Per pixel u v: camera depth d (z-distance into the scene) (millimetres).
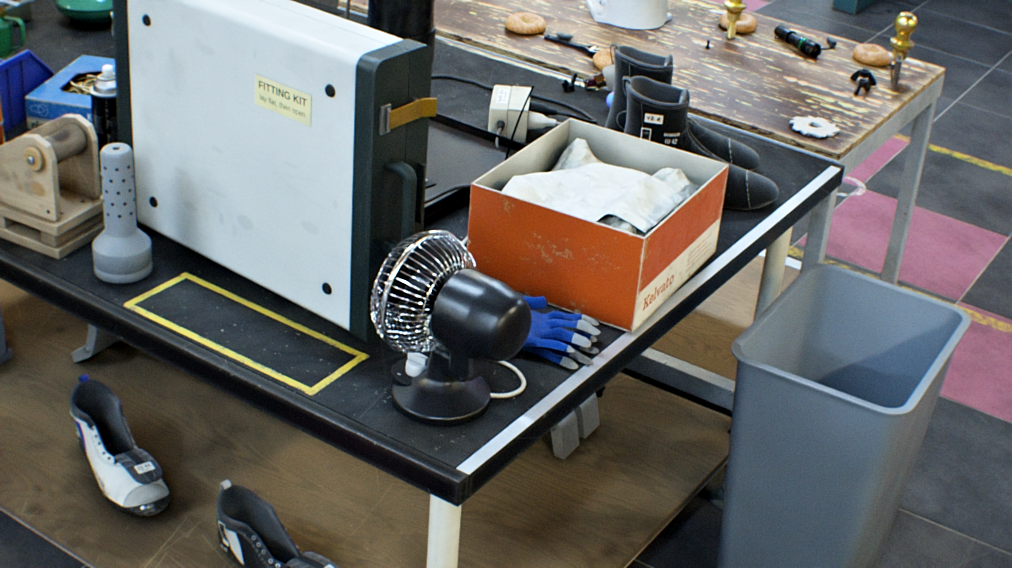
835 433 2365
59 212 2169
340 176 1946
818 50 3193
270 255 2102
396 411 1910
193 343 2017
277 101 1971
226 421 2877
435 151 2587
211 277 2175
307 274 2064
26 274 2154
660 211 2210
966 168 4719
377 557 2558
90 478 2680
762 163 2692
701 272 2305
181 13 2035
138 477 2530
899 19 3060
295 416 1916
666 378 3180
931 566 2920
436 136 2645
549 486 2777
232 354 1996
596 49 3093
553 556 2598
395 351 1880
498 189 2242
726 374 3151
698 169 2318
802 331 2728
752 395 2422
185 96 2096
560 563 2582
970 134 4983
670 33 3253
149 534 2557
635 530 2679
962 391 3516
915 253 4147
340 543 2583
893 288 2644
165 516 2605
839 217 4312
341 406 1910
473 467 1817
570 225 2101
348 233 1978
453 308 1802
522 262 2172
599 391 2952
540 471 2816
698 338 3274
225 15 1979
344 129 1909
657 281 2154
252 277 2148
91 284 2131
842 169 2709
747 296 3459
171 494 2662
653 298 2161
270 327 2066
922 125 3264
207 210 2159
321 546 2571
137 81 2157
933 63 5597
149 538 2547
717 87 2984
